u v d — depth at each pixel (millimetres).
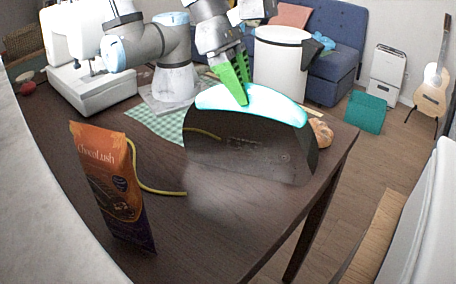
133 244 348
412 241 202
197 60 2867
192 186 450
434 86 1720
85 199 418
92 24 547
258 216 397
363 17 2057
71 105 697
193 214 402
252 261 334
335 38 2370
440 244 147
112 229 324
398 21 1942
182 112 643
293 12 2390
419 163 1544
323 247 1118
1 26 1460
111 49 496
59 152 522
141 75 842
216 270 324
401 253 220
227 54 322
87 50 568
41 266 89
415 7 1732
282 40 1403
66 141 555
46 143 550
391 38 2084
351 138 553
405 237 242
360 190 1394
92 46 574
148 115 635
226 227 382
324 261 1056
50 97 753
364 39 2237
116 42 498
